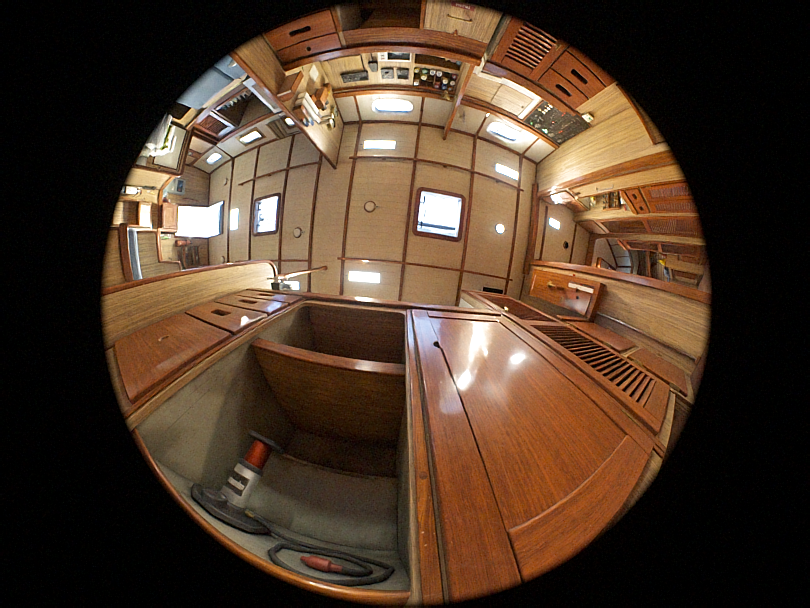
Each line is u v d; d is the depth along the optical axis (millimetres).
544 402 178
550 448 98
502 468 95
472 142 1124
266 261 717
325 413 389
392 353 720
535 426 139
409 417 184
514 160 1166
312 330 676
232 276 487
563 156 718
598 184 519
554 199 1144
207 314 271
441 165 1276
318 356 331
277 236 1468
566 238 1507
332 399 361
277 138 887
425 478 98
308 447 391
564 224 1433
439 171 1306
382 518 156
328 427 424
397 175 1326
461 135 1093
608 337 429
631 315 389
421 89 604
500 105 582
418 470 107
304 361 310
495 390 224
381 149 1193
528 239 1524
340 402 365
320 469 255
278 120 661
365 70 390
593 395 150
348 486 229
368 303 627
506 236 1547
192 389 105
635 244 695
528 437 125
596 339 434
